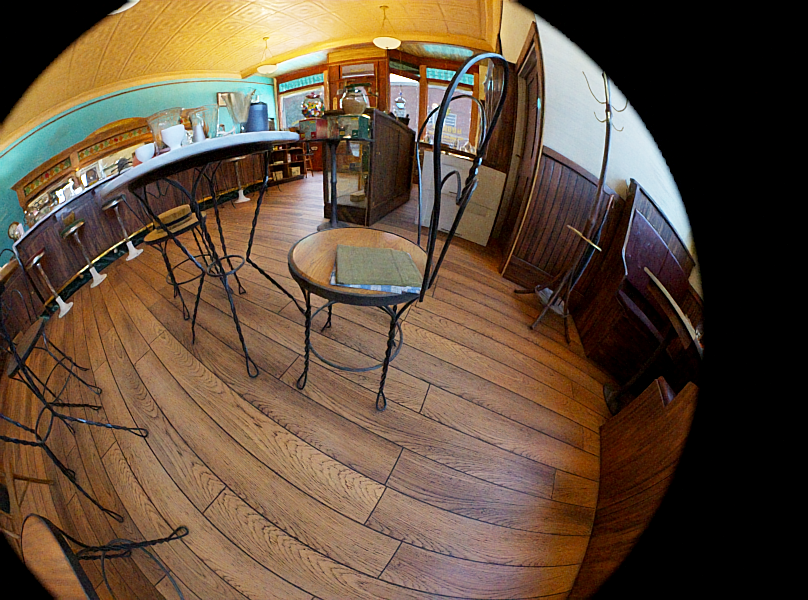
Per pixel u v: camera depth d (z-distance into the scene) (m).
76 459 0.424
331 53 2.396
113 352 0.870
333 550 0.383
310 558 0.365
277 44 1.813
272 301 1.095
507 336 0.876
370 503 0.478
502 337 0.873
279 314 1.025
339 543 0.398
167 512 0.410
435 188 0.192
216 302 1.113
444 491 0.470
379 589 0.278
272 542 0.397
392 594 0.259
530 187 0.781
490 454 0.519
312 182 3.769
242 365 0.826
